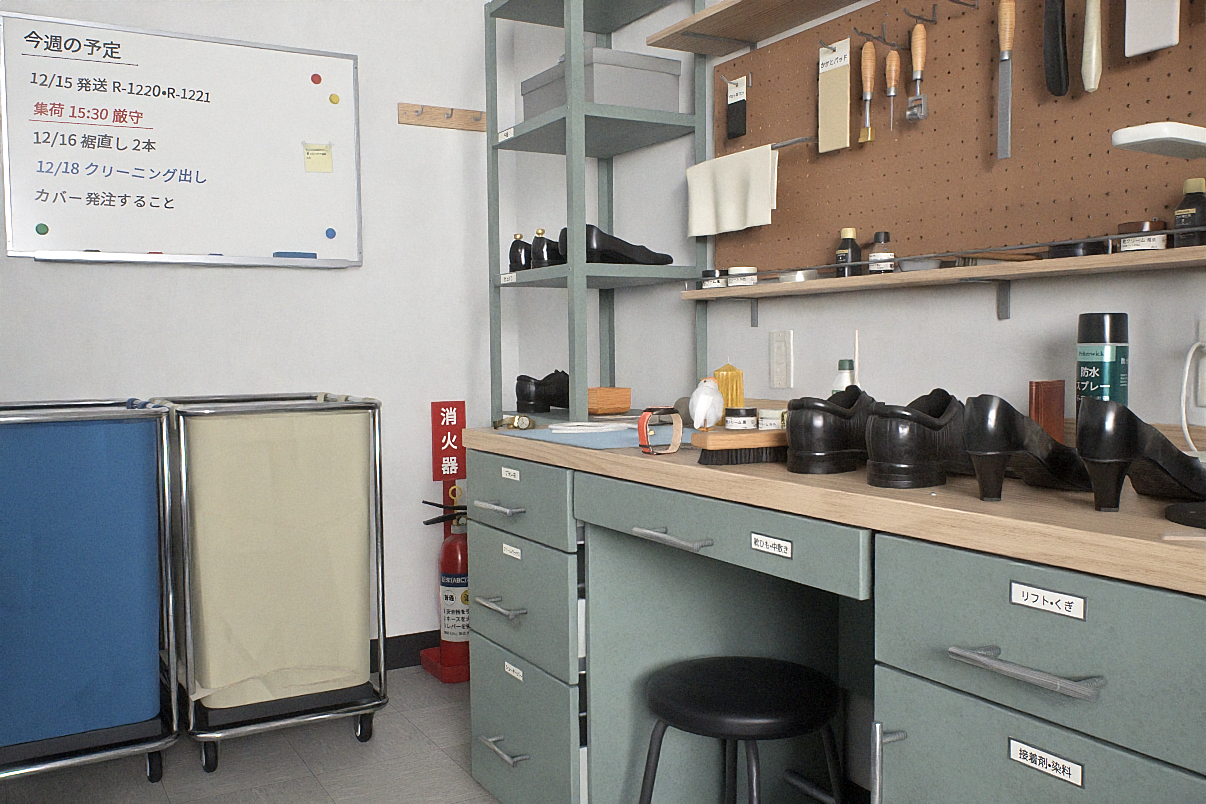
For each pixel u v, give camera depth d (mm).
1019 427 1112
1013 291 1786
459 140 3346
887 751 1173
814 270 2129
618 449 1730
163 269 2936
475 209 3382
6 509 2222
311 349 3146
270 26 3048
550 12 2682
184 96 2932
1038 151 1707
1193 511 976
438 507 3364
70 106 2796
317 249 3130
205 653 2463
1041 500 1128
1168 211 1522
